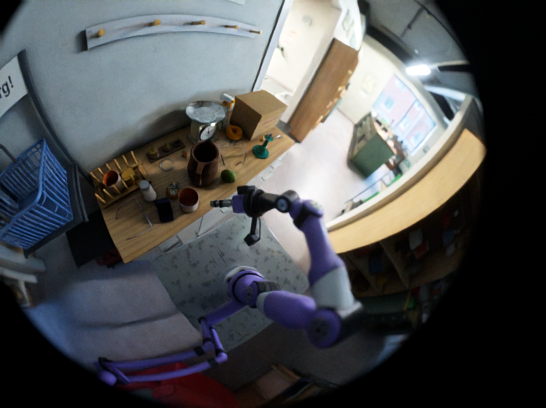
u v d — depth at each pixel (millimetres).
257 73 941
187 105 756
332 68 1494
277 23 644
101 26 213
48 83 188
